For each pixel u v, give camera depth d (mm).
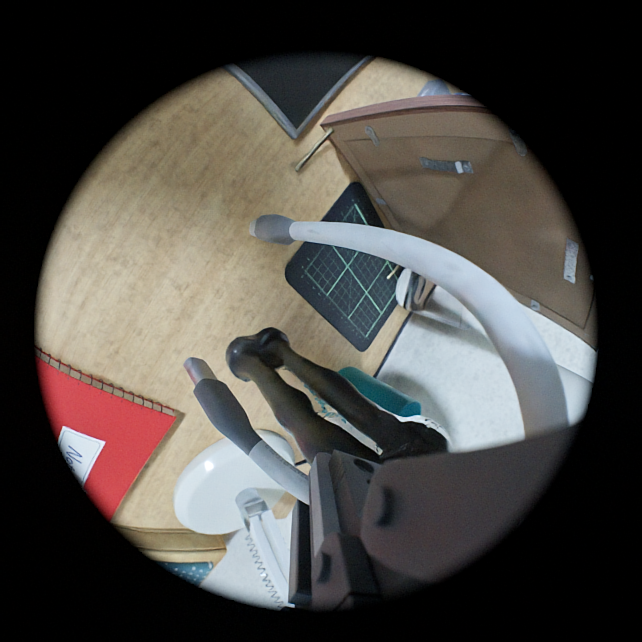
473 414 302
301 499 70
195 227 172
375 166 200
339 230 76
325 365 308
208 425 233
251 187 186
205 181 165
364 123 157
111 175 129
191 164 156
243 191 184
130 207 143
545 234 121
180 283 179
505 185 117
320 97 182
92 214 131
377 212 276
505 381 294
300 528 61
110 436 167
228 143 164
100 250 141
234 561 419
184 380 205
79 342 148
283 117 172
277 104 166
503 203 129
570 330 171
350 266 275
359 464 69
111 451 170
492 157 107
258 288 219
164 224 159
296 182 207
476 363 326
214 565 307
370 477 60
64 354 143
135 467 186
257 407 264
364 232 67
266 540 215
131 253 153
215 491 234
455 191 154
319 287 258
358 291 296
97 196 129
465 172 132
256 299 221
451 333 366
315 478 66
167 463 218
